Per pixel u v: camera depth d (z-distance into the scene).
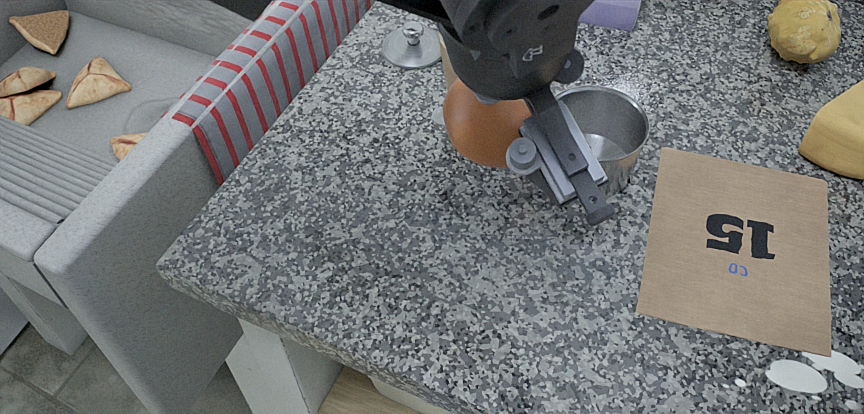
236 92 0.715
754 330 0.500
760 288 0.521
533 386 0.481
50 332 1.429
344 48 0.702
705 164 0.595
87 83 1.093
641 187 0.584
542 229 0.561
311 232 0.565
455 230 0.562
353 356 0.505
